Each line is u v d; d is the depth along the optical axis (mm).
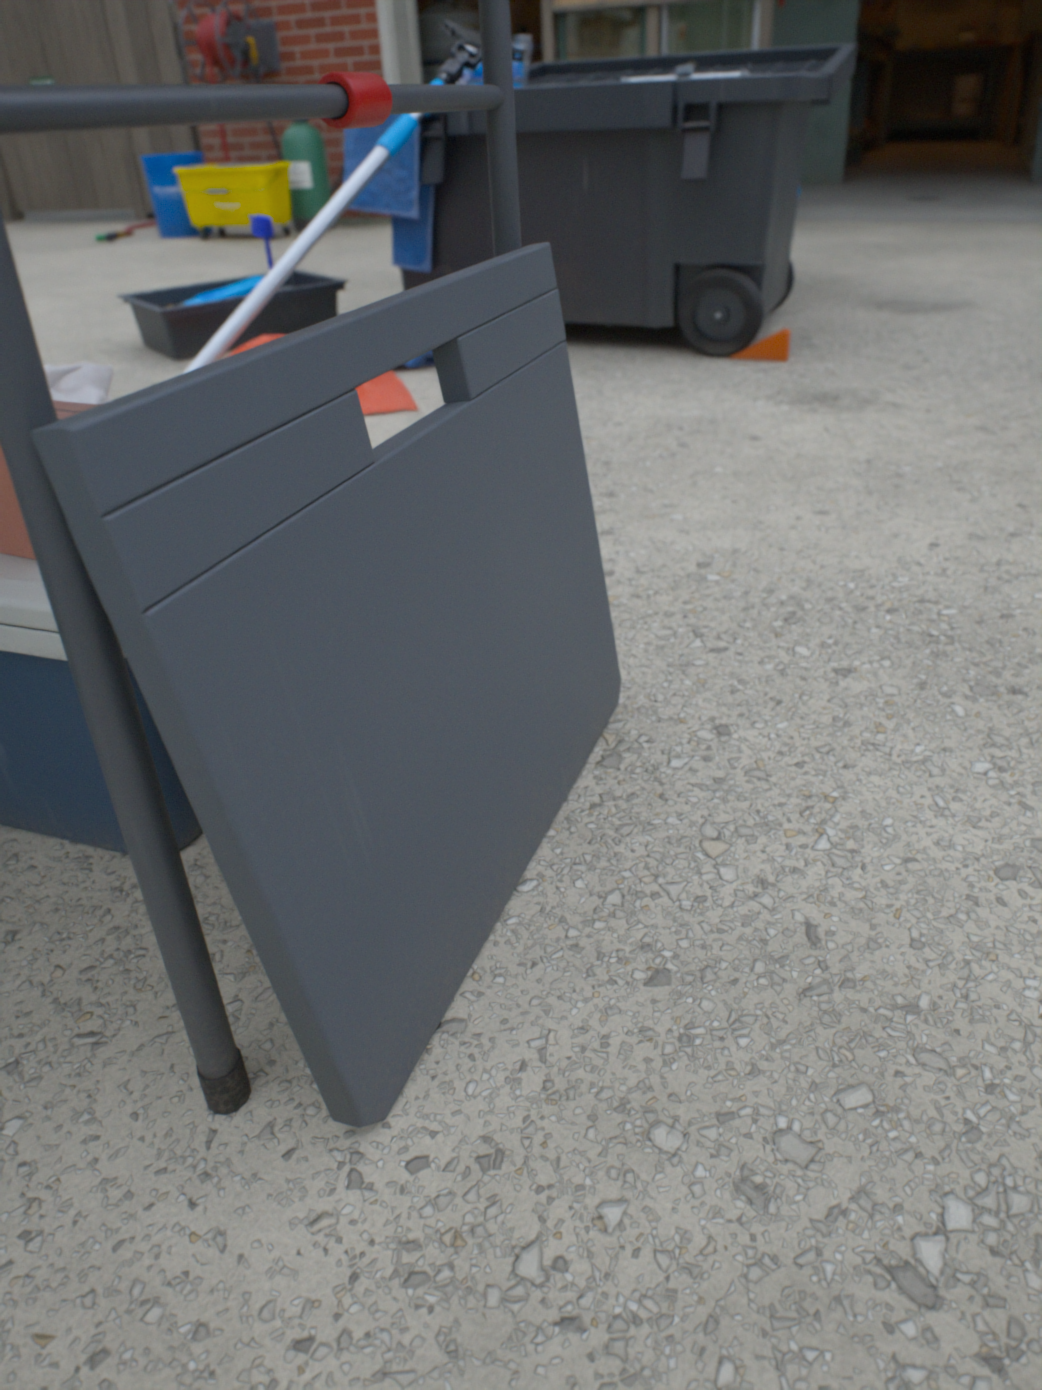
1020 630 955
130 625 370
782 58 2638
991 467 1367
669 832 714
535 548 698
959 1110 507
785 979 589
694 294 1957
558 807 733
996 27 9695
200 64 4970
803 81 1760
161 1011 586
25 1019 584
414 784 543
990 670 892
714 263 1928
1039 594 1021
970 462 1388
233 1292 442
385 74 4602
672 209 1909
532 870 684
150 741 646
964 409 1618
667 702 868
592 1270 445
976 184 5410
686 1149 495
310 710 457
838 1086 523
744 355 1975
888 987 580
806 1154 490
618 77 2653
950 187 5299
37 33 5274
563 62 2852
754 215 1859
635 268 1991
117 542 353
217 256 3880
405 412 1737
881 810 725
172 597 378
